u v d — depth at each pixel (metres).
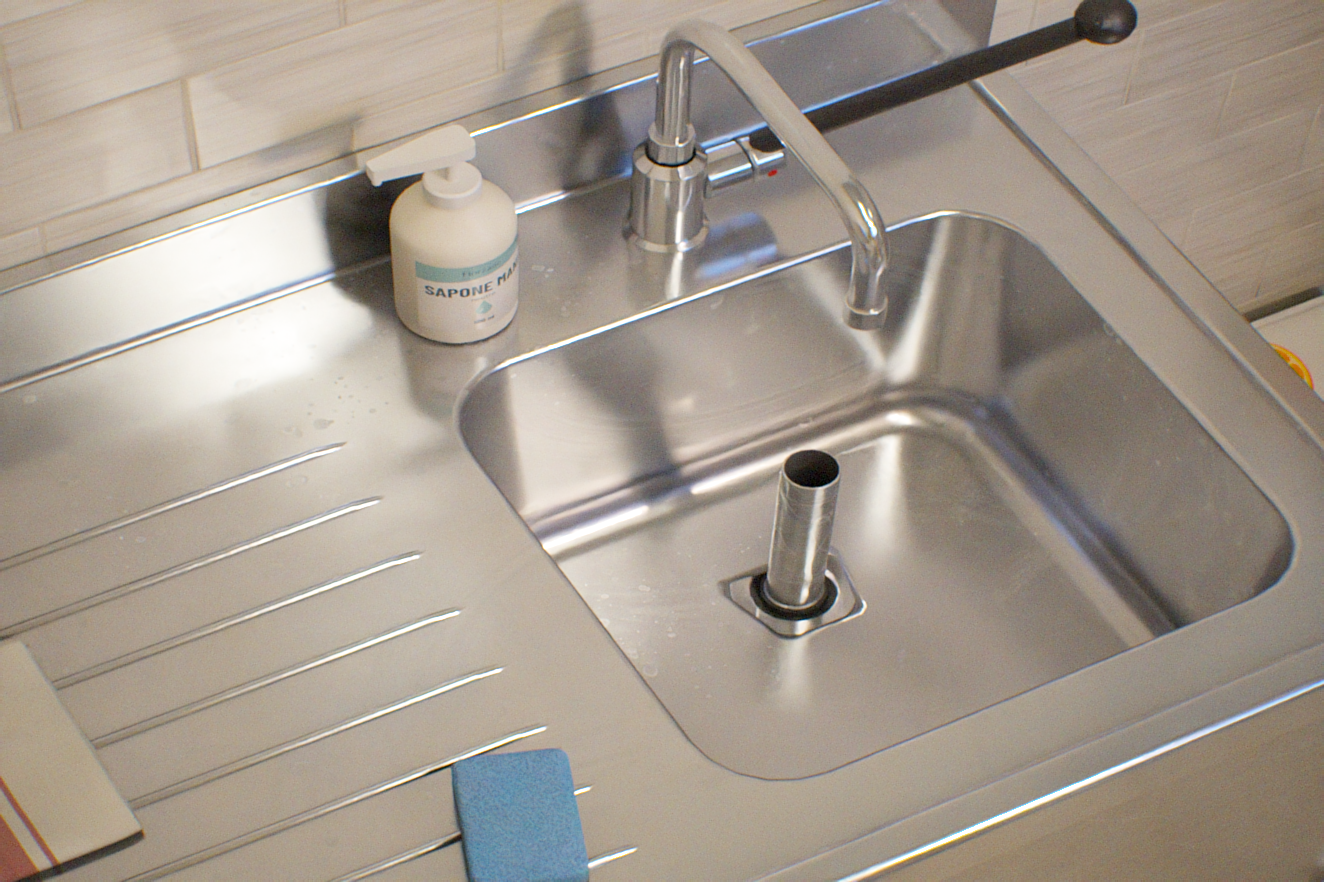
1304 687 1.912
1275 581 1.973
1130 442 2.140
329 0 1.891
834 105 2.054
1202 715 1.897
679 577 2.250
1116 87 2.403
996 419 2.305
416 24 1.950
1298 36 2.465
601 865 1.833
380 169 1.912
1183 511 2.117
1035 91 2.354
